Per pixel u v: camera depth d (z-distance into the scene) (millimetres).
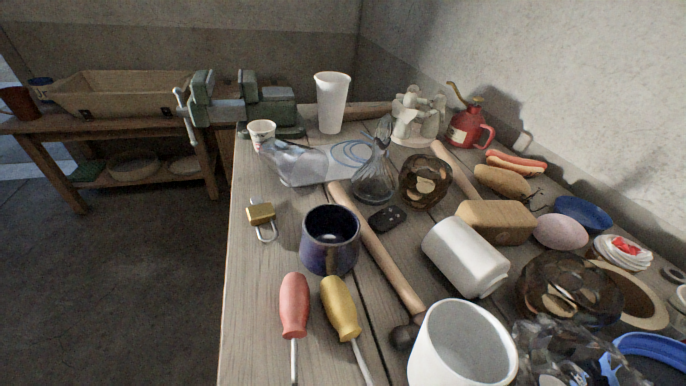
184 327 1095
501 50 706
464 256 335
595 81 515
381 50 1389
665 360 307
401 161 623
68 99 1165
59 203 1579
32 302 1129
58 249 1337
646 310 340
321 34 1622
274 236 407
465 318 263
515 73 674
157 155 1757
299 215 462
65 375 944
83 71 1377
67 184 1414
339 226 408
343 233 413
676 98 416
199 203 1663
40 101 1369
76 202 1470
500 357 235
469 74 823
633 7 452
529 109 649
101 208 1572
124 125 1253
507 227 402
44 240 1372
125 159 1670
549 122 607
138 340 1046
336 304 306
